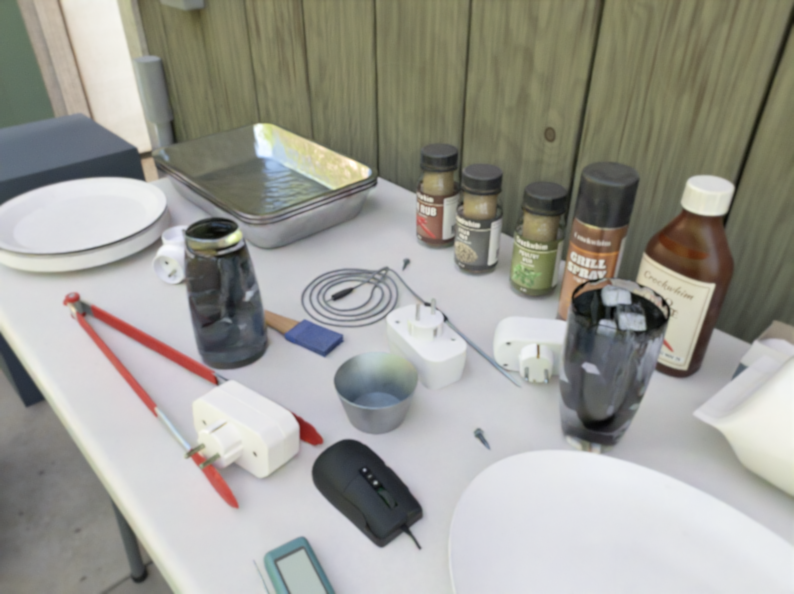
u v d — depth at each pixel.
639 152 0.778
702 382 0.658
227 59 1.434
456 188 0.878
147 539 0.516
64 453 1.556
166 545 0.504
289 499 0.538
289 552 0.476
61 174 1.503
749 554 0.478
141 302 0.783
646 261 0.639
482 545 0.482
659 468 0.565
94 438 0.598
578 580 0.471
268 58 1.308
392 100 1.074
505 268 0.845
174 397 0.642
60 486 1.474
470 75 0.928
